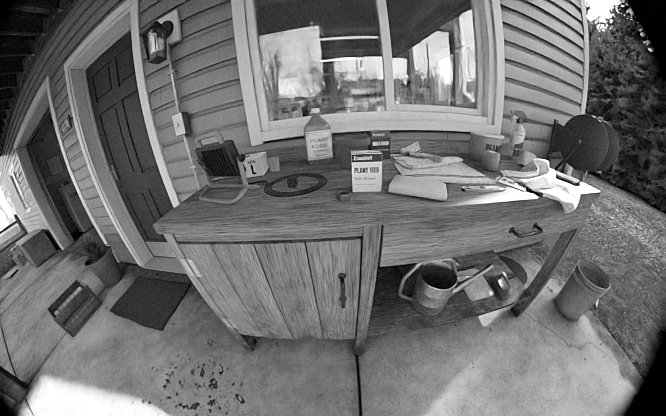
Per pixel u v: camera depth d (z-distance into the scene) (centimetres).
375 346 81.6
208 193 61.4
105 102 87.7
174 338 86.1
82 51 53.2
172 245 49.0
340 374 70.9
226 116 84.4
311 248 45.3
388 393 59.0
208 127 86.8
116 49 69.2
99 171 104.9
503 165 60.2
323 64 454.5
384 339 84.2
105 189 111.9
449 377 57.6
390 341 82.5
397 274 99.3
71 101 68.8
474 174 51.5
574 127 52.8
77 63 58.1
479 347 64.8
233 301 59.5
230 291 56.6
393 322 73.9
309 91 594.0
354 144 60.1
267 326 66.6
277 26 209.1
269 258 47.8
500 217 38.5
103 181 109.6
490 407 37.9
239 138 89.7
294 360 79.2
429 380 59.5
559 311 57.5
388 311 79.6
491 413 35.4
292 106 621.1
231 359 78.8
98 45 58.0
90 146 93.5
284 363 77.9
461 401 45.9
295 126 87.2
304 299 55.5
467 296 75.8
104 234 137.0
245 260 48.8
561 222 37.8
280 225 41.0
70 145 87.8
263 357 80.8
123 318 91.9
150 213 135.8
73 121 78.5
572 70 45.8
